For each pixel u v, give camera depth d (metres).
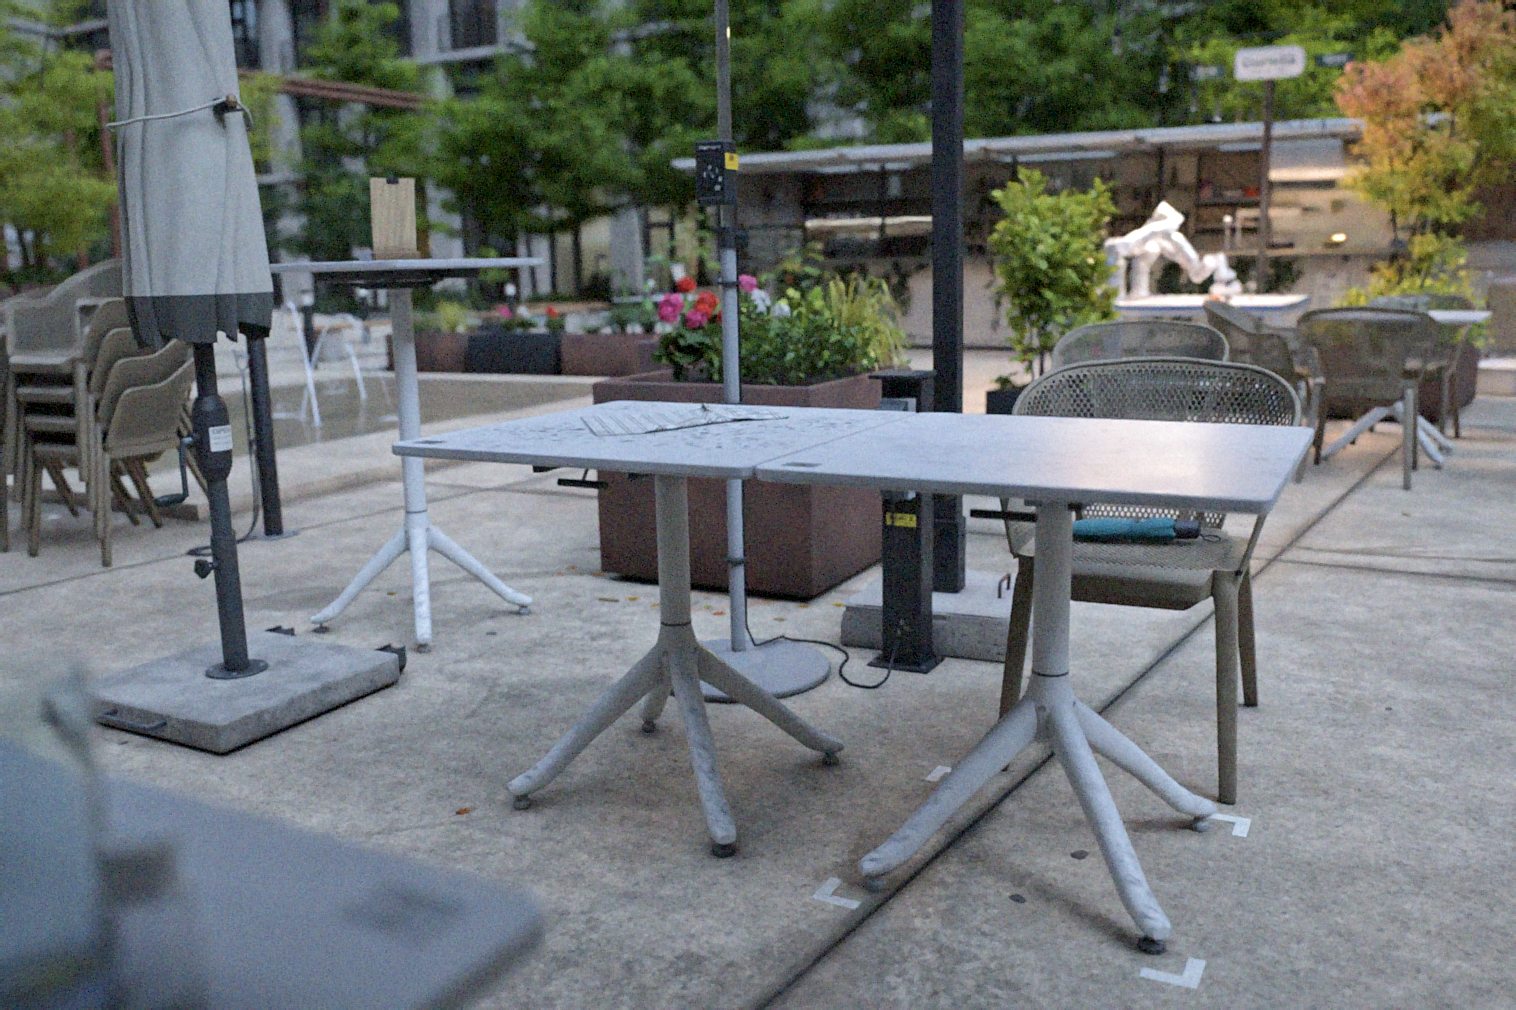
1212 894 2.060
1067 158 16.000
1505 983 1.777
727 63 2.957
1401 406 6.290
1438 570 4.119
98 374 4.508
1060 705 2.109
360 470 6.282
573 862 2.228
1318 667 3.181
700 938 1.966
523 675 3.268
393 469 6.484
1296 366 6.807
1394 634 3.439
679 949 1.935
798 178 17.887
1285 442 2.049
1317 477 5.892
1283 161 14.520
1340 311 5.566
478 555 4.660
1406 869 2.122
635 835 2.330
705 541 4.015
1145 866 2.163
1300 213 15.098
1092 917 1.999
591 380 11.007
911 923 1.996
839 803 2.450
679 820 2.390
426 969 0.552
